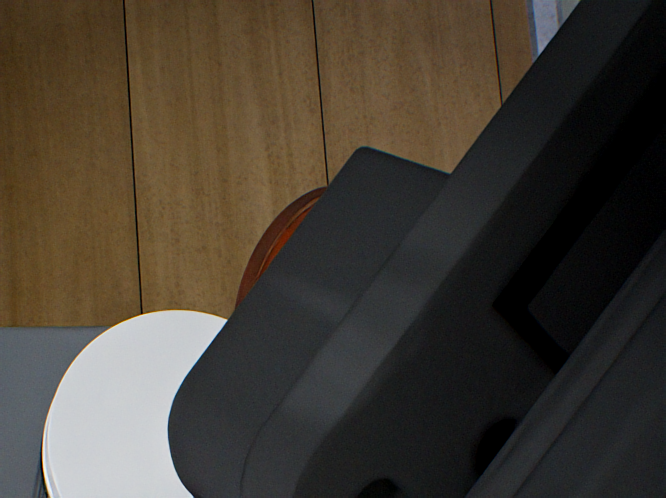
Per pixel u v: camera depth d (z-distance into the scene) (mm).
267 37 1287
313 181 1268
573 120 63
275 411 66
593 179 67
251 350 73
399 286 64
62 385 340
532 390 67
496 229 63
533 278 67
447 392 64
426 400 64
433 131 1302
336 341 66
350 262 70
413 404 64
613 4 64
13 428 423
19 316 1191
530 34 1341
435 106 1307
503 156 64
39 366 428
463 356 64
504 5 1342
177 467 75
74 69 1244
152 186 1237
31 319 1193
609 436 60
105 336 345
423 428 64
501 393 66
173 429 75
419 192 69
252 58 1280
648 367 61
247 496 66
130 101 1248
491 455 70
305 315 71
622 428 60
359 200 73
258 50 1282
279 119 1273
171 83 1259
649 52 63
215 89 1267
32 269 1201
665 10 63
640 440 59
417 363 63
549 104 64
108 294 1210
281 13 1294
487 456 70
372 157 74
